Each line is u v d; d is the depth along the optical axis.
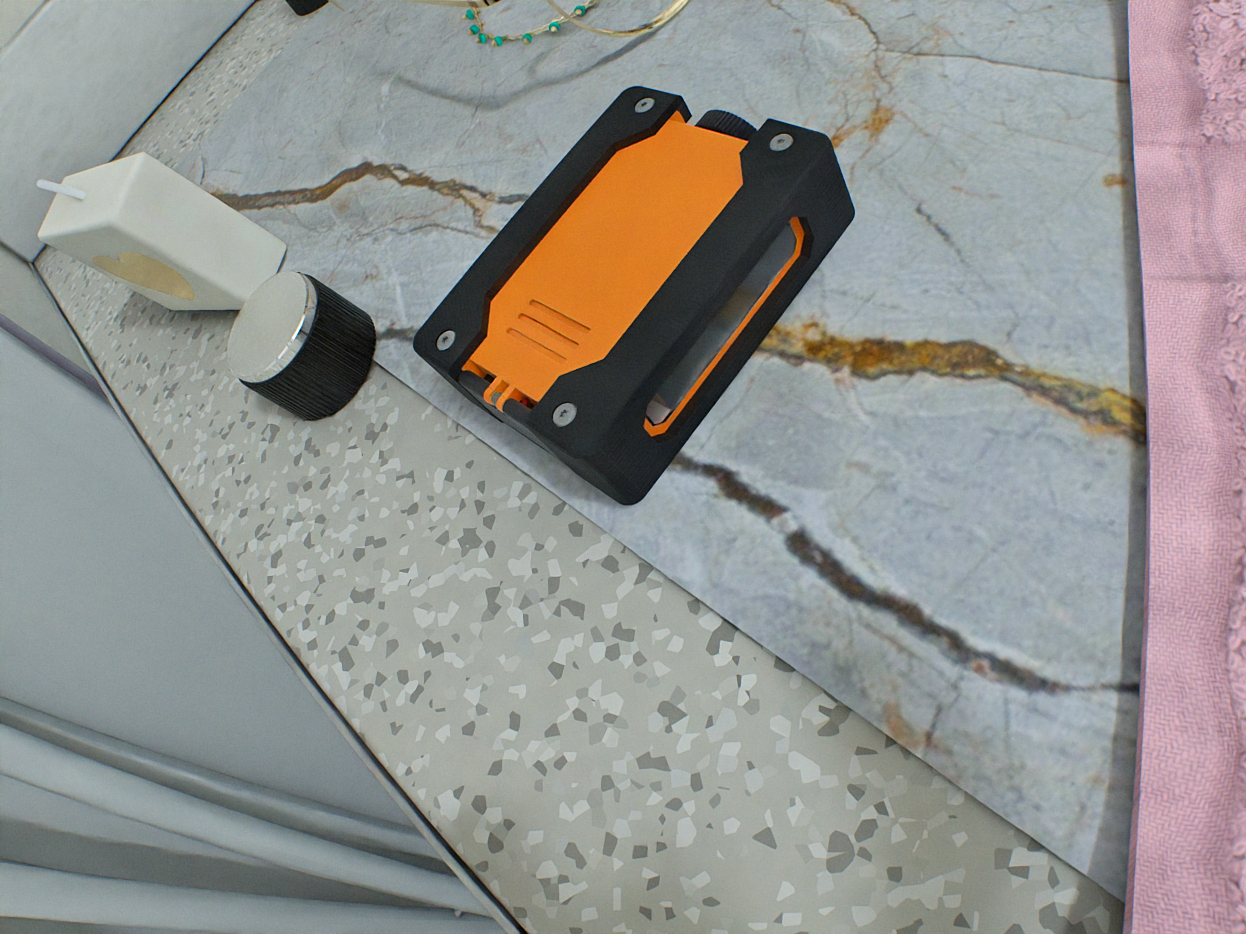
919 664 0.103
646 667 0.120
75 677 0.355
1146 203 0.109
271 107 0.250
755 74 0.160
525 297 0.137
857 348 0.125
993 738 0.095
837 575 0.112
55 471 0.315
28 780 0.301
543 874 0.113
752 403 0.129
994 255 0.121
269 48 0.280
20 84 0.267
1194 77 0.112
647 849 0.109
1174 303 0.102
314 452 0.170
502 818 0.119
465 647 0.135
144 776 0.386
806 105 0.151
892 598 0.108
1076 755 0.090
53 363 0.304
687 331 0.118
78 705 0.361
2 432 0.294
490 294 0.139
